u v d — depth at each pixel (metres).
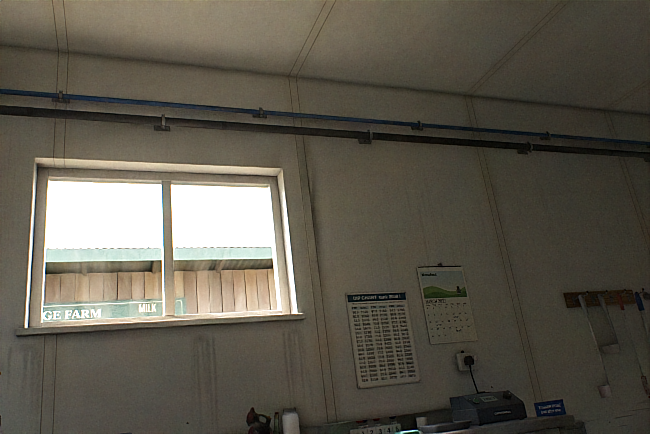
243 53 3.010
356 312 2.868
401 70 3.339
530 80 3.619
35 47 2.773
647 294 3.590
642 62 3.572
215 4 2.638
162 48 2.893
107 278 6.446
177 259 6.234
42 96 2.673
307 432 2.541
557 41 3.245
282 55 3.067
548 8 2.953
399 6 2.802
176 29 2.770
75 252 5.891
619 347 3.223
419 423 2.641
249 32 2.855
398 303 2.969
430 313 3.012
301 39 2.956
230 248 6.491
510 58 3.354
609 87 3.827
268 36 2.902
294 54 3.071
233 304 6.830
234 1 2.634
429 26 2.979
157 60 2.981
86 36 2.742
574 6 2.963
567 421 2.351
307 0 2.685
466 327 3.058
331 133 3.110
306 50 3.050
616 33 3.239
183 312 6.569
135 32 2.756
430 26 2.980
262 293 7.016
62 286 6.243
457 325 3.043
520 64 3.428
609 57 3.471
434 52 3.206
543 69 3.513
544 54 3.356
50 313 6.082
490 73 3.485
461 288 3.137
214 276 6.883
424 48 3.158
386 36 3.016
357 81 3.395
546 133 3.770
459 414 2.531
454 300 3.093
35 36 2.700
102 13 2.607
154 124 2.784
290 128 3.025
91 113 2.670
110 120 2.705
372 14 2.835
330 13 2.791
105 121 2.706
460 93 3.671
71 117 2.642
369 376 2.769
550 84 3.697
